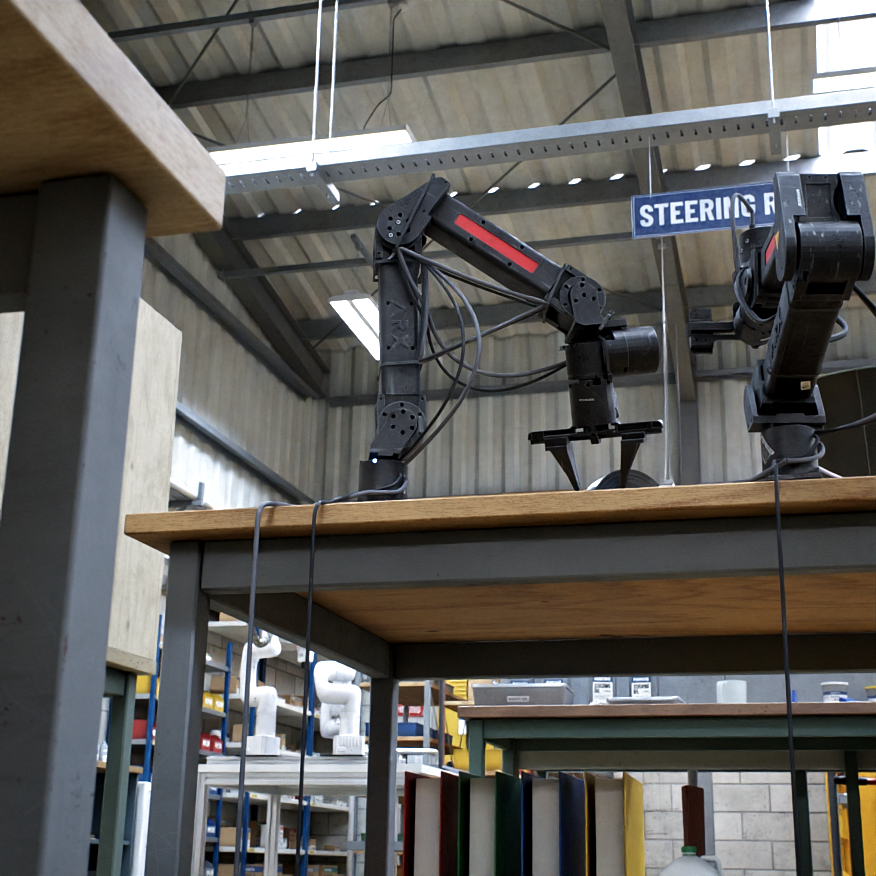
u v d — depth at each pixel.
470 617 2.076
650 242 11.395
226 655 9.768
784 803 10.856
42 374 0.697
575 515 1.467
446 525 1.520
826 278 1.334
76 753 0.653
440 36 9.324
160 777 1.531
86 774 0.661
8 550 0.671
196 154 0.762
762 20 8.817
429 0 9.024
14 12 0.592
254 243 11.741
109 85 0.668
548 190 10.709
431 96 9.871
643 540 1.475
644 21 9.039
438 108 9.965
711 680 4.743
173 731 1.543
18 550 0.670
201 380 10.764
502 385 12.588
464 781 1.944
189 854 1.527
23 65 0.631
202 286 10.543
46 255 0.718
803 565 1.424
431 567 1.528
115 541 0.702
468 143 5.070
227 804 10.313
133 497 3.429
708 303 11.842
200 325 10.837
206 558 1.602
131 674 3.432
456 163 5.177
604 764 4.807
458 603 1.968
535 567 1.497
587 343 1.734
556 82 9.677
